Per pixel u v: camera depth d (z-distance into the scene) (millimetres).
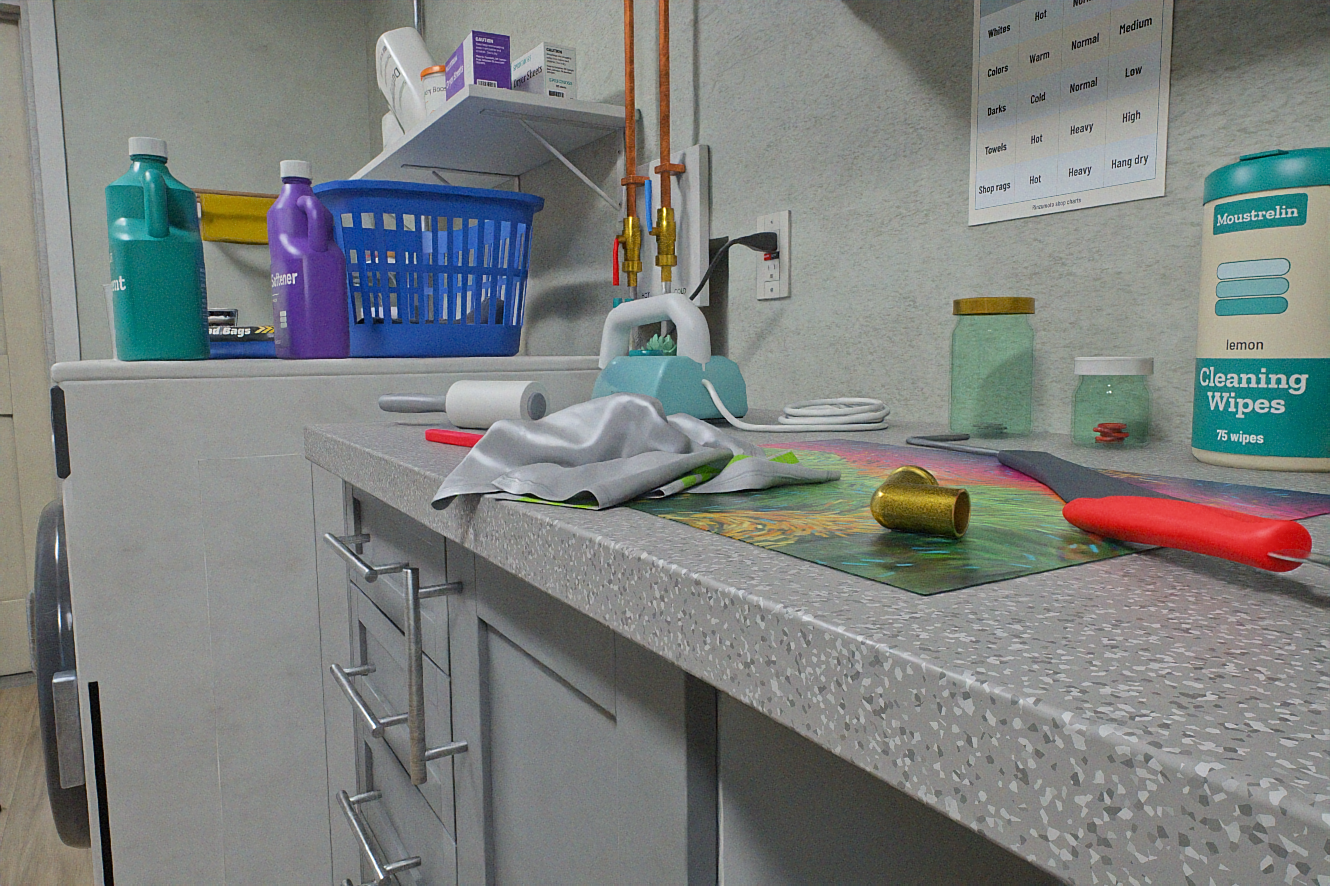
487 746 685
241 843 1161
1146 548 358
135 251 1079
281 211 1209
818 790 464
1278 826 162
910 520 384
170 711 1107
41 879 1720
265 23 2923
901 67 1020
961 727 224
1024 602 286
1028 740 207
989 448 679
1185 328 766
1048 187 867
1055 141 858
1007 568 327
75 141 2691
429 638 786
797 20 1167
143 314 1088
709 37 1339
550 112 1475
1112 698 207
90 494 1045
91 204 2725
